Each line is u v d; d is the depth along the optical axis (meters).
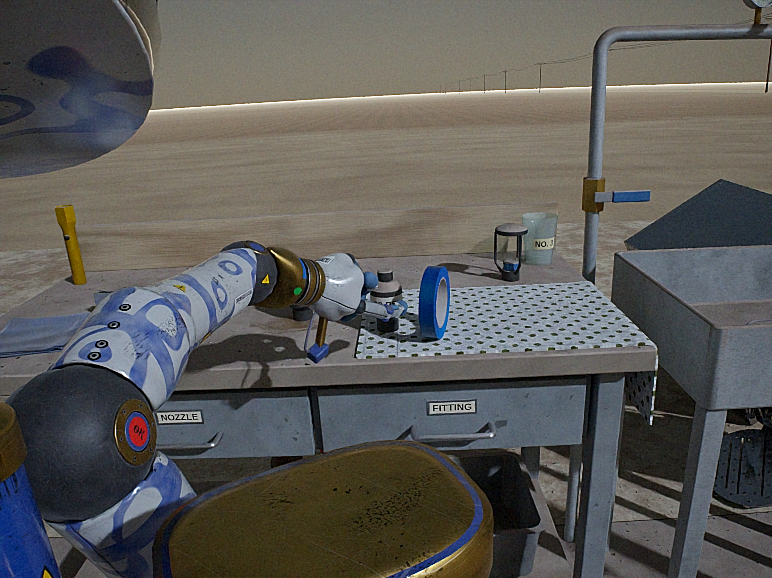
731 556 1.608
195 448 0.949
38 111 0.208
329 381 0.903
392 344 0.943
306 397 0.962
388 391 0.957
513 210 1.419
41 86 0.191
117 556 0.358
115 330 0.390
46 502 0.316
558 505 1.871
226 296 0.535
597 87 1.293
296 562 0.220
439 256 1.445
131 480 0.344
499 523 1.451
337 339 0.983
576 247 4.859
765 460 1.843
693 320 1.023
